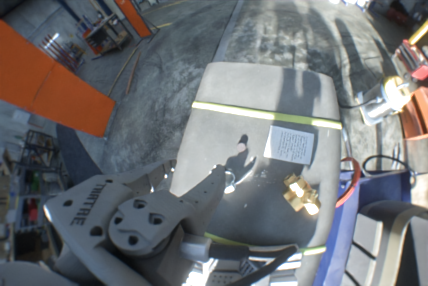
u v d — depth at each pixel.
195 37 1.805
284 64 1.299
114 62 2.188
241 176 0.252
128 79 1.697
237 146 0.280
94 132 1.049
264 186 0.233
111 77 1.907
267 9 1.952
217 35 1.725
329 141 0.245
